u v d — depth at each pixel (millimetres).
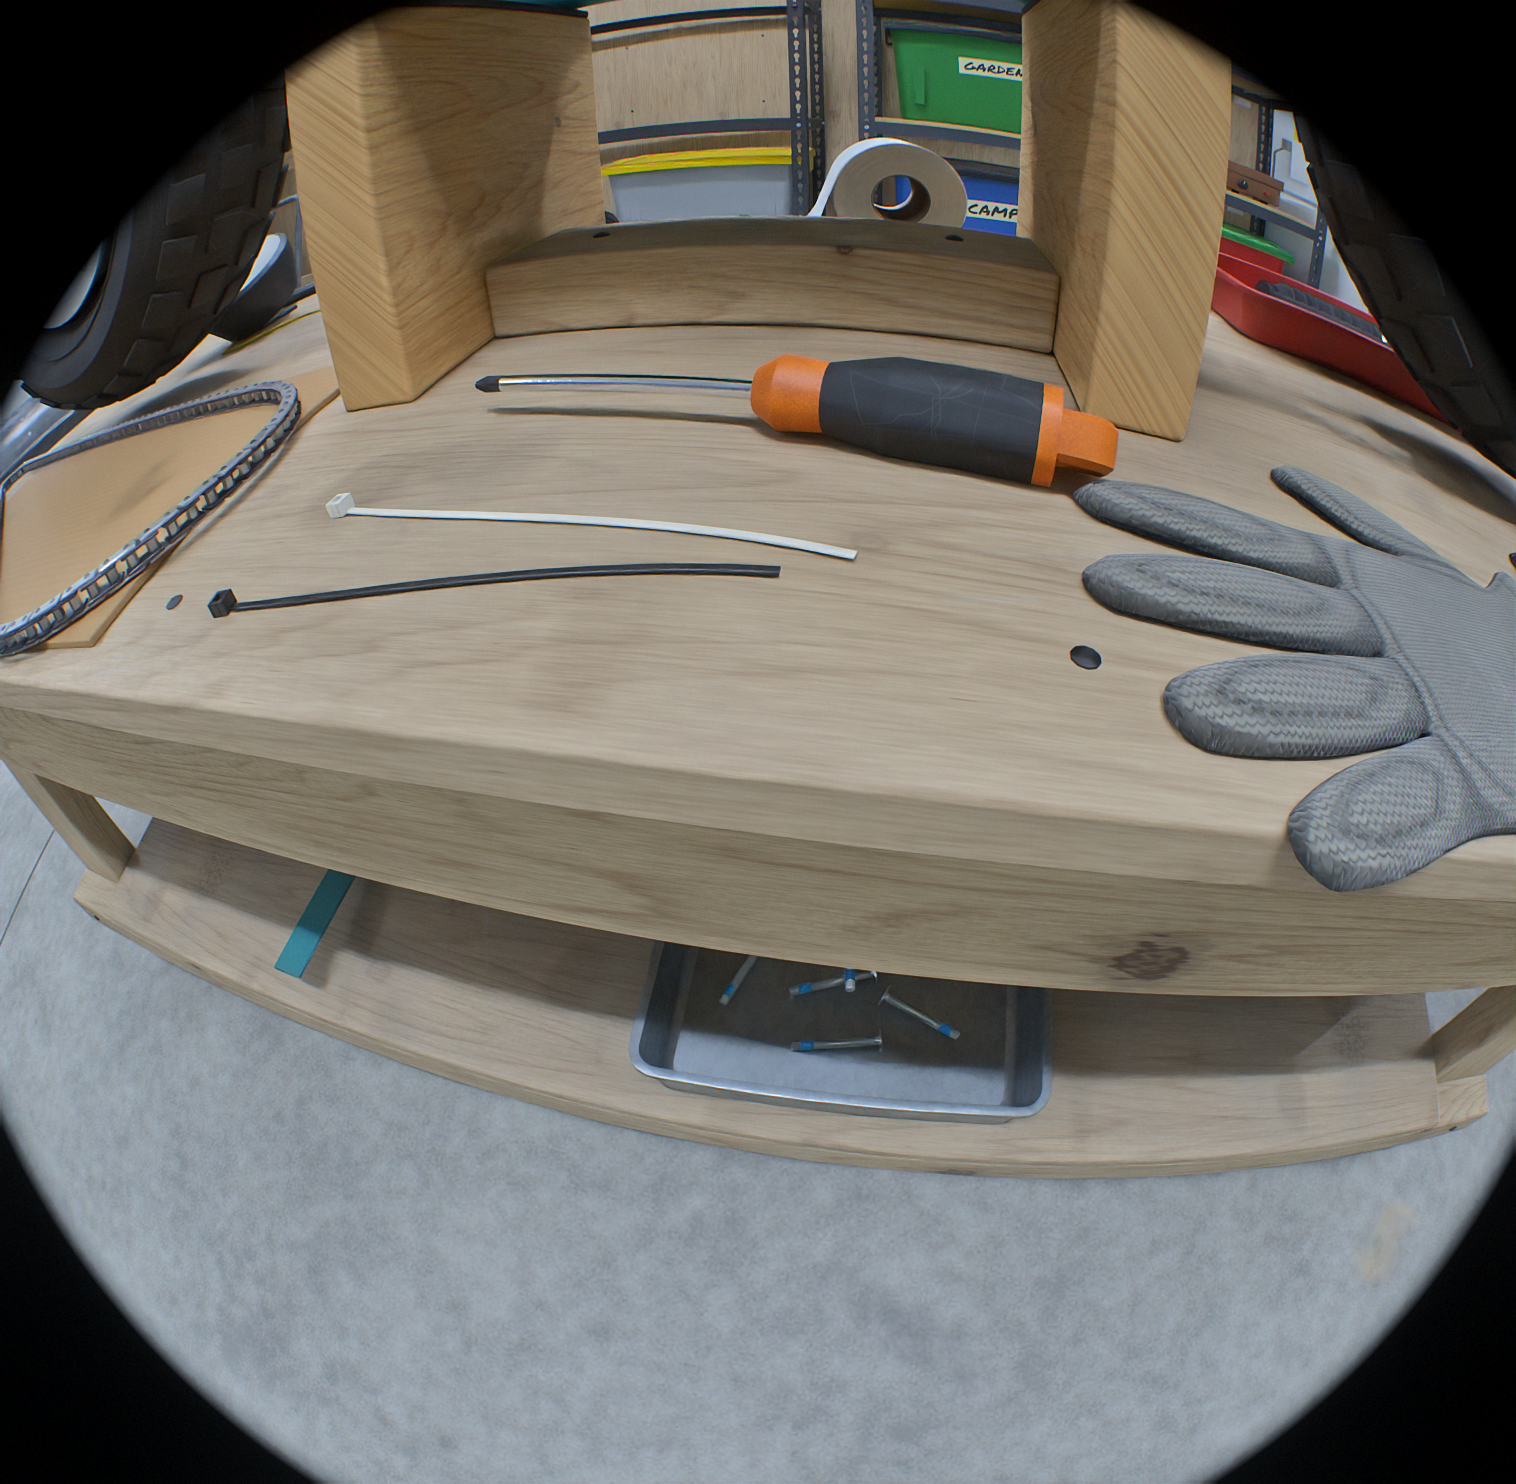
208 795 226
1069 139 193
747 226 285
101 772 243
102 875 516
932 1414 356
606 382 211
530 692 143
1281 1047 395
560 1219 460
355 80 143
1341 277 1188
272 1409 310
